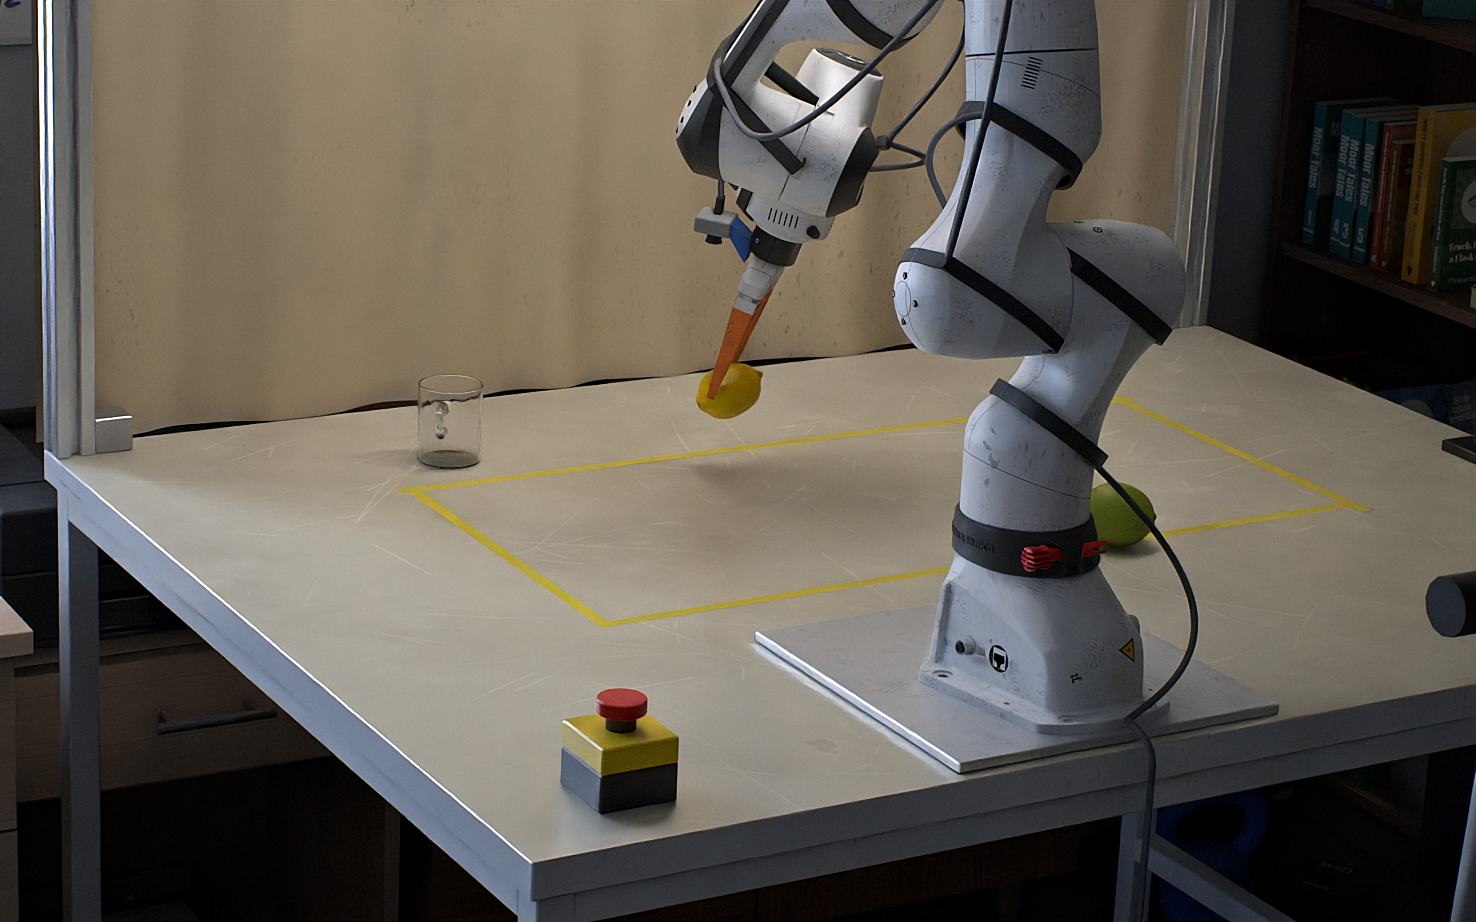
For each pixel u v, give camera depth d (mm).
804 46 3771
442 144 3574
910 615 3065
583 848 2574
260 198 3487
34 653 3655
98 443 3422
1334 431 3707
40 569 3622
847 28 3049
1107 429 3674
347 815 4061
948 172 3914
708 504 3367
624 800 2641
